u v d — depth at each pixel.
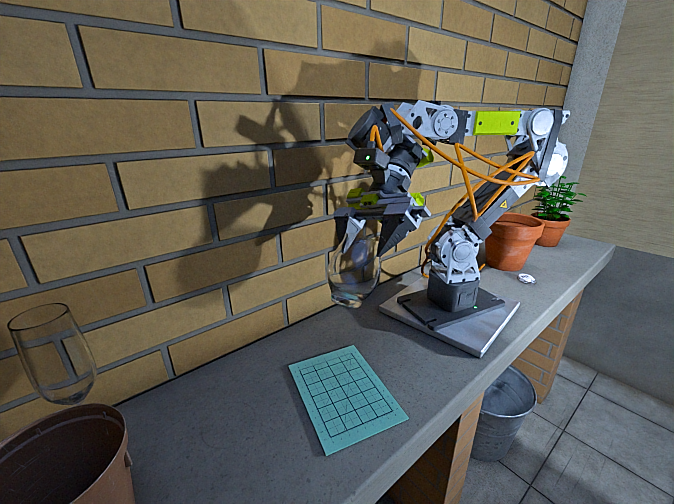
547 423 1.198
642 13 1.056
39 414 0.433
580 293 1.121
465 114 0.527
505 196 0.596
